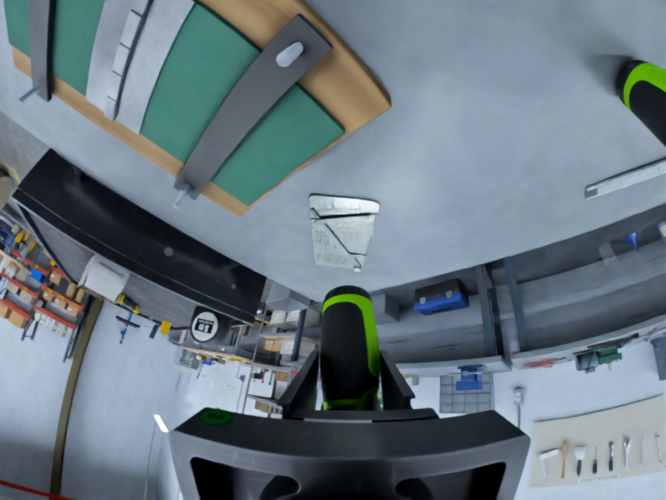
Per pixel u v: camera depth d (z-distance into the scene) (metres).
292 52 0.082
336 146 0.170
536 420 1.108
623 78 0.059
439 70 0.110
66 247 0.289
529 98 0.107
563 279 1.413
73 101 0.111
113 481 3.410
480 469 0.051
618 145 0.101
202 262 0.373
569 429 0.897
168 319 0.670
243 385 3.653
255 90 0.112
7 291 2.907
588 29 0.054
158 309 0.552
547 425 1.026
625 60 0.053
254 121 0.130
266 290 3.017
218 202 0.216
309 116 0.130
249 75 0.105
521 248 0.236
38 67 0.067
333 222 0.241
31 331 3.308
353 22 0.095
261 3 0.078
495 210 0.196
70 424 3.301
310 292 0.422
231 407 3.587
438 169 0.173
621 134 0.093
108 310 5.343
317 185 0.207
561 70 0.083
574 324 1.221
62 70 0.082
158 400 5.605
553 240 0.213
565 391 1.063
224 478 0.056
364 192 0.207
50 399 3.134
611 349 0.757
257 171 0.173
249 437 0.051
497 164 0.156
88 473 2.984
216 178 0.182
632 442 0.510
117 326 5.427
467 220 0.215
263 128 0.140
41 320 3.263
